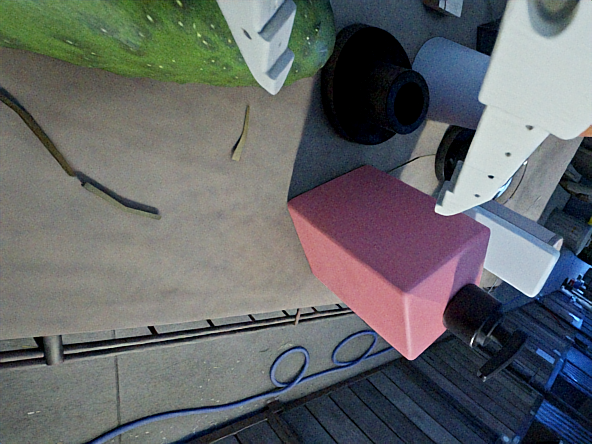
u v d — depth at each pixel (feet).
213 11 0.292
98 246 0.422
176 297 0.538
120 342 0.546
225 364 3.636
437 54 0.621
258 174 0.536
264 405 4.760
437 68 0.624
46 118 0.348
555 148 1.690
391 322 0.597
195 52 0.302
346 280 0.633
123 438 3.102
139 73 0.311
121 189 0.406
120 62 0.295
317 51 0.378
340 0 0.476
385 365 7.737
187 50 0.298
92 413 2.743
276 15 0.186
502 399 8.890
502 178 0.244
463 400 8.003
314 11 0.349
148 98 0.381
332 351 5.581
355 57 0.508
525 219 1.109
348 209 0.603
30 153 0.353
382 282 0.507
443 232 0.576
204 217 0.502
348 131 0.594
